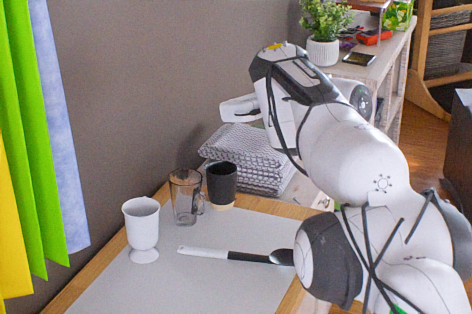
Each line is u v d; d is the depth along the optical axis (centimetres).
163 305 151.2
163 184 198.3
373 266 81.0
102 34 156.4
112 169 170.6
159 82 185.6
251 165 198.1
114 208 174.8
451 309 77.0
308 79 107.8
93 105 157.9
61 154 125.3
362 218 85.8
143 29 173.0
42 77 118.2
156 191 195.0
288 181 204.0
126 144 174.9
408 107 450.4
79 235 133.8
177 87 196.1
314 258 84.6
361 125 96.2
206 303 151.9
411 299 77.3
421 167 383.9
